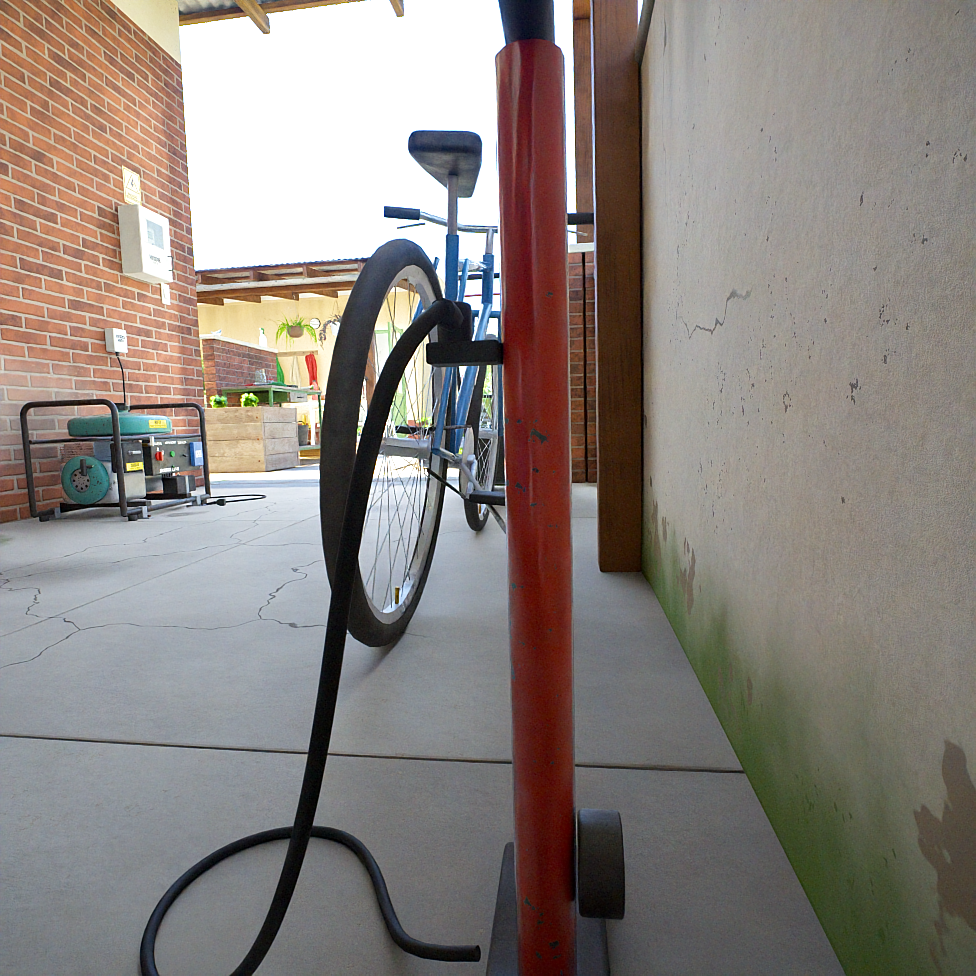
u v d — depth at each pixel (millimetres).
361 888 490
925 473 306
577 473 3603
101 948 435
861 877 374
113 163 3289
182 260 3896
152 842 551
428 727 753
